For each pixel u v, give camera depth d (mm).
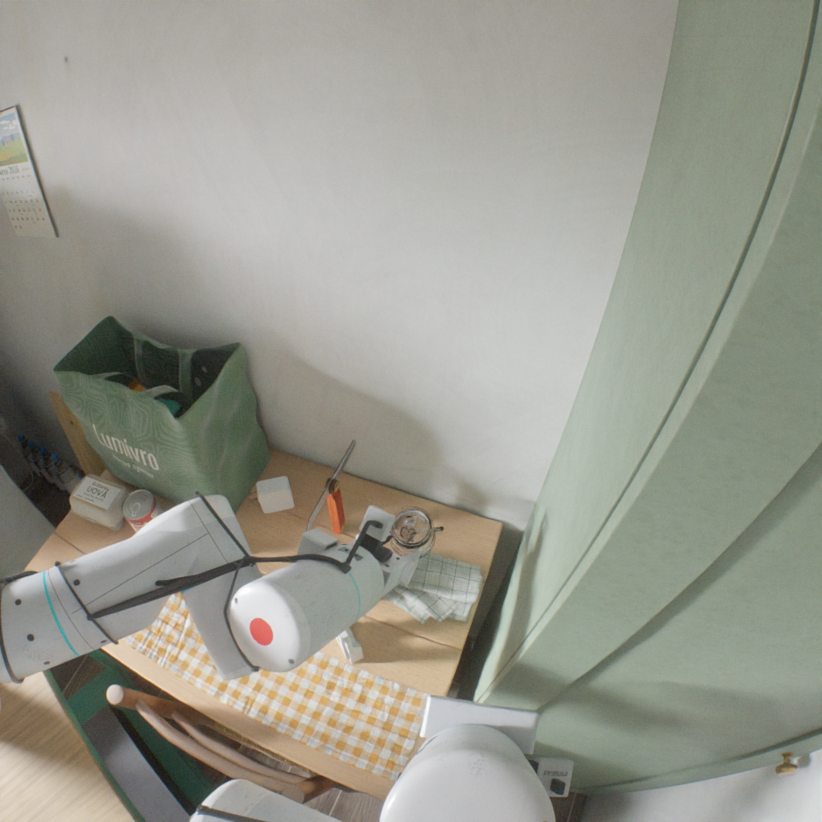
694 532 237
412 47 448
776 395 164
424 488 1041
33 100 650
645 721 505
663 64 365
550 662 435
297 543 971
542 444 817
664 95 372
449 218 598
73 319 1133
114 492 961
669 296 258
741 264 154
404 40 444
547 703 563
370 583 559
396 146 548
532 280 616
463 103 480
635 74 385
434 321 726
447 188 568
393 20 429
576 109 439
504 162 517
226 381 868
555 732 668
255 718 725
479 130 499
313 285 761
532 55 413
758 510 207
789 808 408
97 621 422
